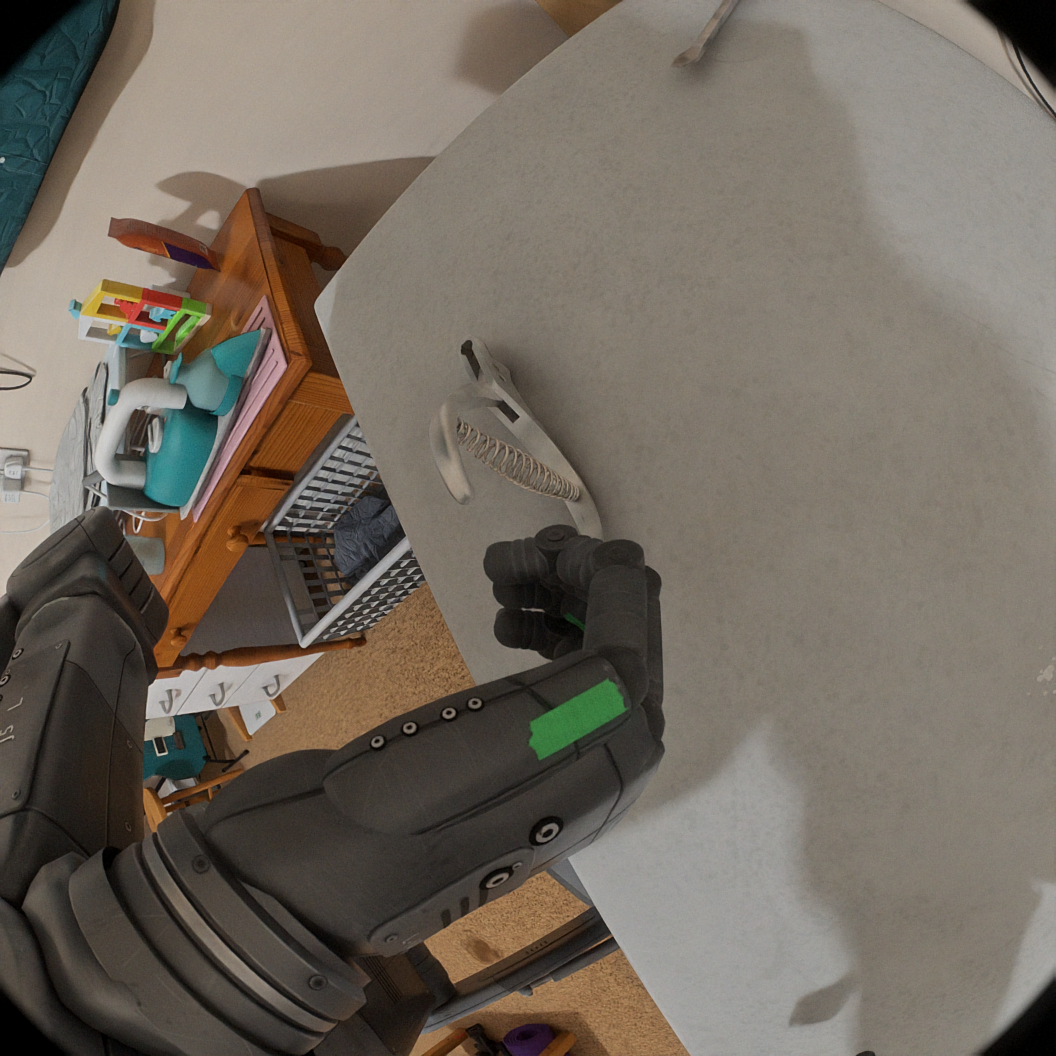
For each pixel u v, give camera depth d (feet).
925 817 0.642
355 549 4.744
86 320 1.742
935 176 0.622
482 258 1.211
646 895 0.924
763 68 0.792
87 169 1.468
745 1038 0.740
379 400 1.389
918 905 0.610
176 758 5.984
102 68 1.063
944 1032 0.464
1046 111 0.437
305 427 2.054
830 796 0.750
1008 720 0.577
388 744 0.299
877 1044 0.555
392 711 4.756
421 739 0.301
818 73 0.721
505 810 0.317
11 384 2.086
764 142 0.817
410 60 1.909
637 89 0.972
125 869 0.222
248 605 4.529
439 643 4.439
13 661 0.475
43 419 2.460
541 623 0.626
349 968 0.245
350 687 5.105
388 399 1.369
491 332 1.185
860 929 0.667
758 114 0.816
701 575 0.911
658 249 0.960
